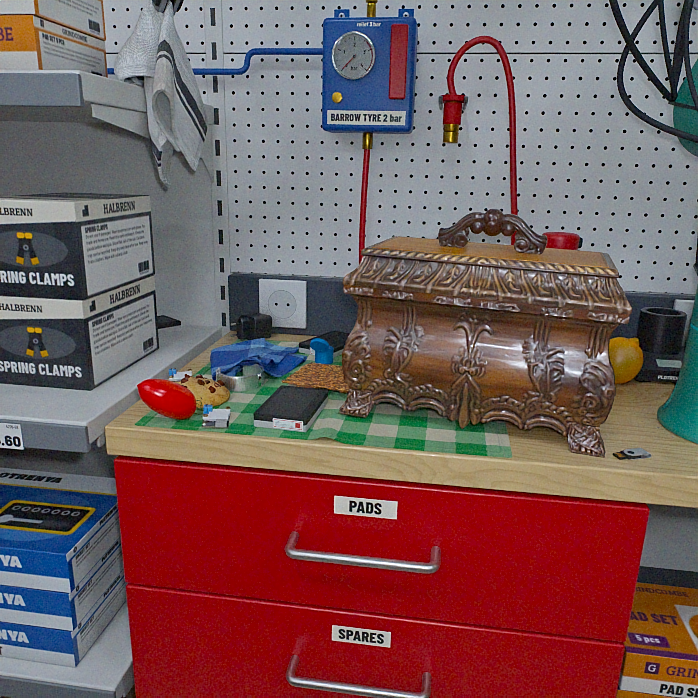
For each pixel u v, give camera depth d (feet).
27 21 2.231
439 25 3.120
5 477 3.233
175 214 3.592
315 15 3.189
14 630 2.773
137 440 2.294
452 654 2.364
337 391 2.695
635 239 3.268
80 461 4.163
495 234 2.309
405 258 2.219
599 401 2.096
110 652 2.875
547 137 3.192
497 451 2.165
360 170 3.372
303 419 2.264
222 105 3.378
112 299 2.762
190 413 2.333
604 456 2.139
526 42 3.085
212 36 3.287
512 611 2.274
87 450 2.347
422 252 2.212
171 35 2.496
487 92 3.174
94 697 2.690
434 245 2.400
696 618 2.769
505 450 2.174
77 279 2.505
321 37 3.214
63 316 2.559
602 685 2.306
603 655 2.270
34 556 2.644
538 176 3.250
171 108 2.448
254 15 3.231
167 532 2.397
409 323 2.272
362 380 2.356
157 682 2.618
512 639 2.307
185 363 3.222
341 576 2.338
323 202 3.449
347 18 2.992
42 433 2.349
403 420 2.402
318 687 2.339
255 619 2.452
